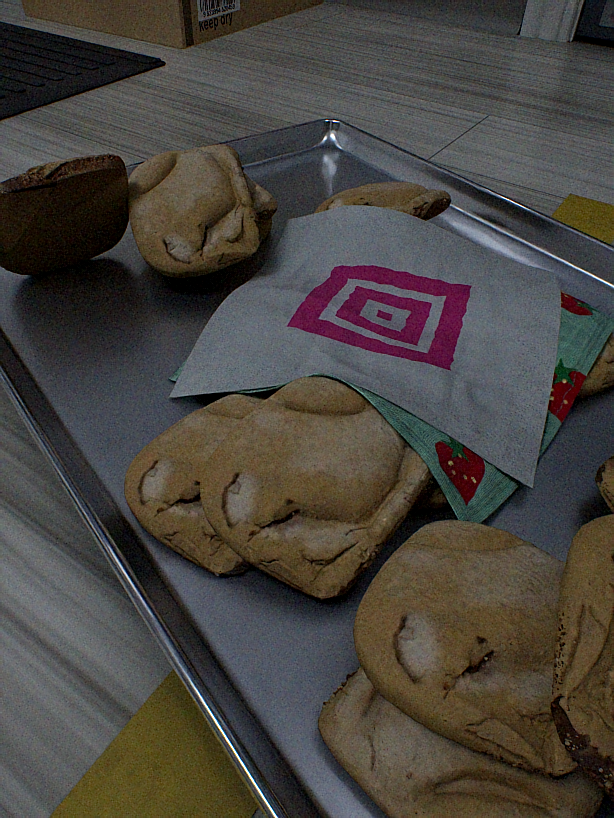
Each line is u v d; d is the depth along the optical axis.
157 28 0.784
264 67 0.738
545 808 0.172
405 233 0.389
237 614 0.227
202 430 0.268
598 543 0.170
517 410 0.293
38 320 0.355
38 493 0.266
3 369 0.293
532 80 0.734
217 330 0.330
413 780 0.173
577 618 0.158
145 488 0.250
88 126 0.581
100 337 0.345
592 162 0.555
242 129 0.587
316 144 0.556
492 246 0.435
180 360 0.333
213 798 0.184
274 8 0.908
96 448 0.285
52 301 0.369
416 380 0.290
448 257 0.381
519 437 0.282
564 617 0.161
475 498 0.254
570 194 0.503
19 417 0.299
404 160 0.508
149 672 0.212
